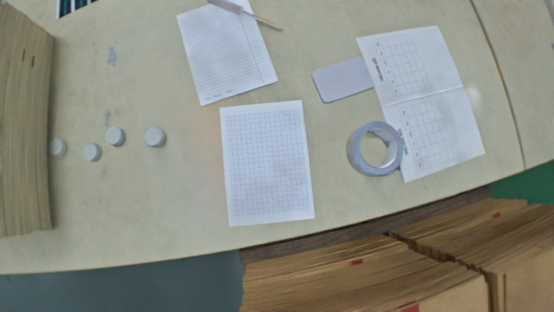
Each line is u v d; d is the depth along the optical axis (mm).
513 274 466
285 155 534
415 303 477
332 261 914
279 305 664
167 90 552
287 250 1118
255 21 567
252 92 552
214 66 555
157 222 522
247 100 550
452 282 509
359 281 721
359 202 529
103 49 564
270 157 533
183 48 563
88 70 558
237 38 562
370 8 577
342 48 564
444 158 539
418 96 554
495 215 885
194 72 553
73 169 533
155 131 523
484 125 548
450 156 539
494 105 554
